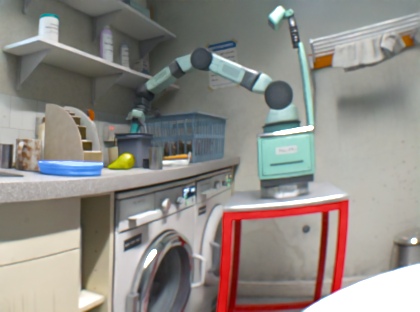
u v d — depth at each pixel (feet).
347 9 5.007
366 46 4.069
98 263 2.657
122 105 6.520
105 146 5.784
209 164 4.357
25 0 5.017
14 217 1.933
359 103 4.447
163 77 4.710
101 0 5.658
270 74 5.800
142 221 2.865
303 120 5.105
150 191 3.294
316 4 5.478
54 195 2.084
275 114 3.479
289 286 4.061
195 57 4.406
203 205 4.356
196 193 4.211
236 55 6.387
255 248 4.841
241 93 6.097
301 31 5.579
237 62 6.331
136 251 2.885
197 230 4.065
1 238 1.808
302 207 2.543
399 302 0.533
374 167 3.897
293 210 2.584
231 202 3.217
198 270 3.904
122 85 6.580
